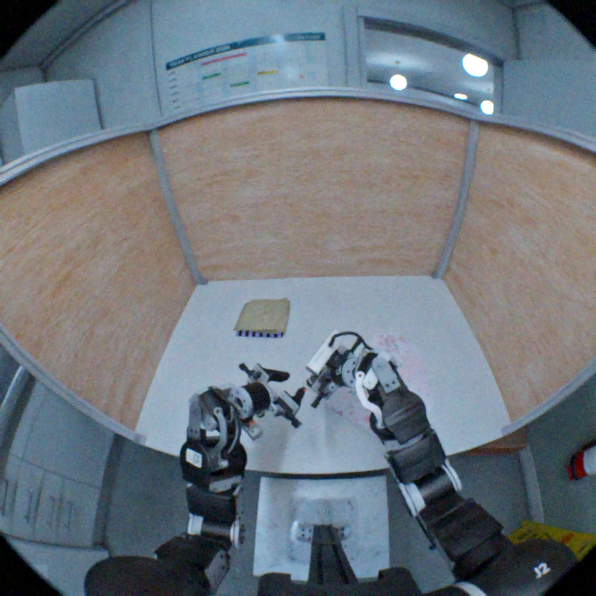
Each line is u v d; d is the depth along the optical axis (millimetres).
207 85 765
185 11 406
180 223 866
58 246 323
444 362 676
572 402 511
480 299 708
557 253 333
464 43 471
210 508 211
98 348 454
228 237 931
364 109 575
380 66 2745
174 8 370
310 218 870
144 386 631
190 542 140
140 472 903
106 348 485
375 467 464
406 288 974
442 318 824
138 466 930
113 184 481
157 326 749
